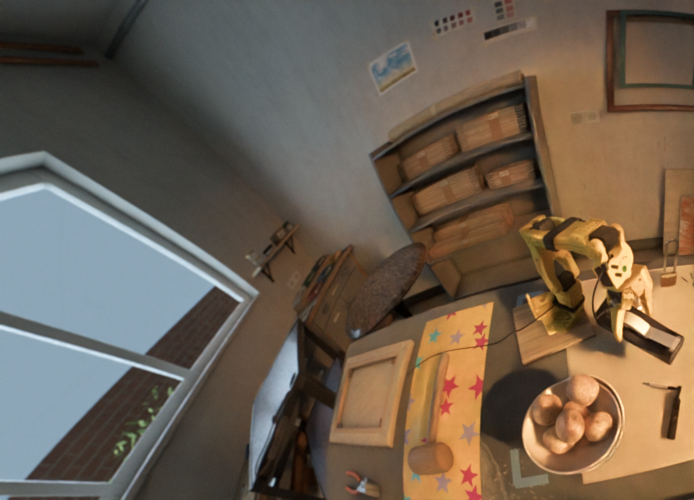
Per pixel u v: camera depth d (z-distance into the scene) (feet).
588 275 2.173
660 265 2.264
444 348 1.761
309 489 1.612
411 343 1.732
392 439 1.351
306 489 1.619
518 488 1.347
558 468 1.148
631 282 1.214
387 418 1.376
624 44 2.147
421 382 1.606
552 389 1.355
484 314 1.939
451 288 5.227
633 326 1.361
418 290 5.490
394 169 2.357
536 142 3.085
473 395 1.596
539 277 5.712
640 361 1.782
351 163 1.594
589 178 4.720
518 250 5.748
